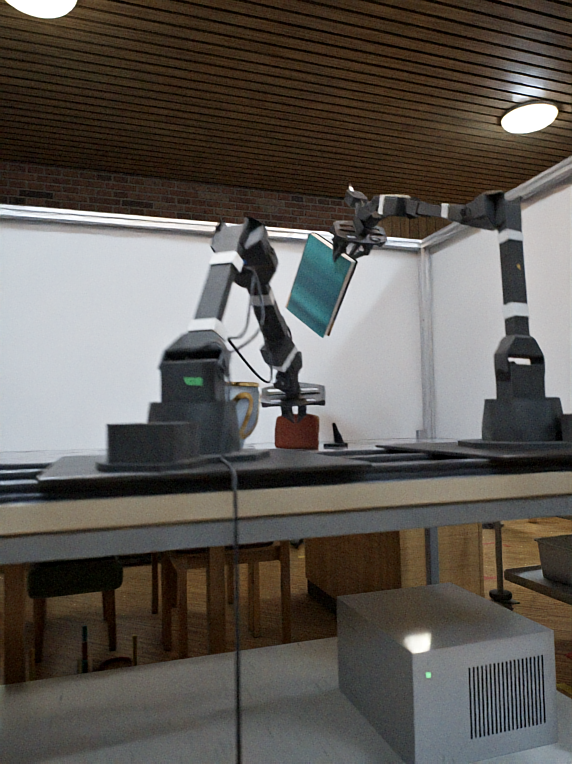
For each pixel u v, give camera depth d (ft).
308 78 11.158
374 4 9.176
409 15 9.445
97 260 5.668
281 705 4.631
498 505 2.610
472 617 4.363
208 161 14.698
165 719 4.450
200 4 9.159
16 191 14.408
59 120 12.605
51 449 5.445
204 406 2.561
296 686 4.951
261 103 12.018
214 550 6.334
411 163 15.105
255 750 4.014
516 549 12.863
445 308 6.398
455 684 3.817
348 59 10.639
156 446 2.115
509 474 2.600
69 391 5.522
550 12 9.437
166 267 5.870
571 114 12.705
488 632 4.060
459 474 2.565
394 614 4.460
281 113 12.431
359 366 6.462
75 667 7.175
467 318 6.015
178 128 12.992
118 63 10.573
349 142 13.882
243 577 11.041
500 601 7.744
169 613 7.654
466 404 6.034
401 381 6.611
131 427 2.136
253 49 10.244
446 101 12.077
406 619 4.347
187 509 2.156
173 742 4.132
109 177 15.159
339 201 17.292
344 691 4.776
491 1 9.180
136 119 12.566
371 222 4.491
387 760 3.869
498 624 4.209
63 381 5.511
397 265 6.681
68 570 7.448
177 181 15.749
